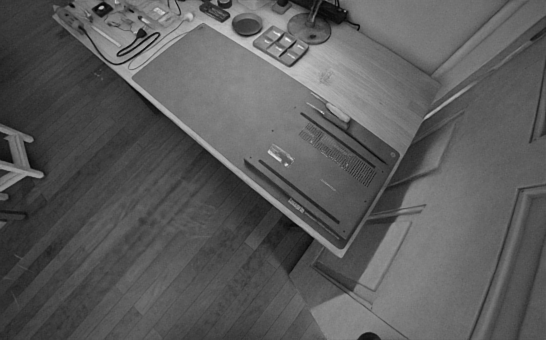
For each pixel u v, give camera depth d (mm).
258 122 579
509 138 346
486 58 529
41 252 1127
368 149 562
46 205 1216
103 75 1546
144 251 1166
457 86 654
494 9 451
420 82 656
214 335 1047
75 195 1245
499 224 268
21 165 1144
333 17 689
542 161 261
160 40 666
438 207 418
